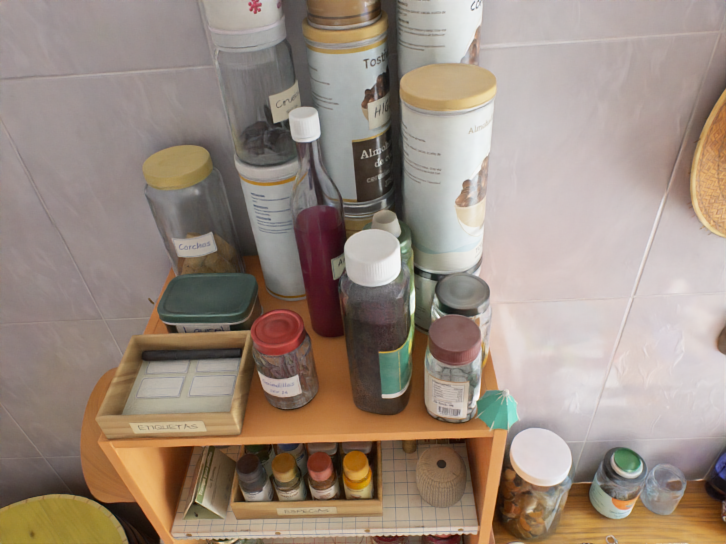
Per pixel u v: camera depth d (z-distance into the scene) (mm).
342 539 1069
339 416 691
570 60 742
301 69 754
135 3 703
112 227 929
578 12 703
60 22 719
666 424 1267
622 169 847
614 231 921
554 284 998
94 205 901
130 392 735
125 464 723
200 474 916
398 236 641
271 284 852
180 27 721
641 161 838
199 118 802
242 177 740
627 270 975
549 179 859
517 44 730
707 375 1155
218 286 801
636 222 909
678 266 968
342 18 615
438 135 584
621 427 1276
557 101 779
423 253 695
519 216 904
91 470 765
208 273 824
